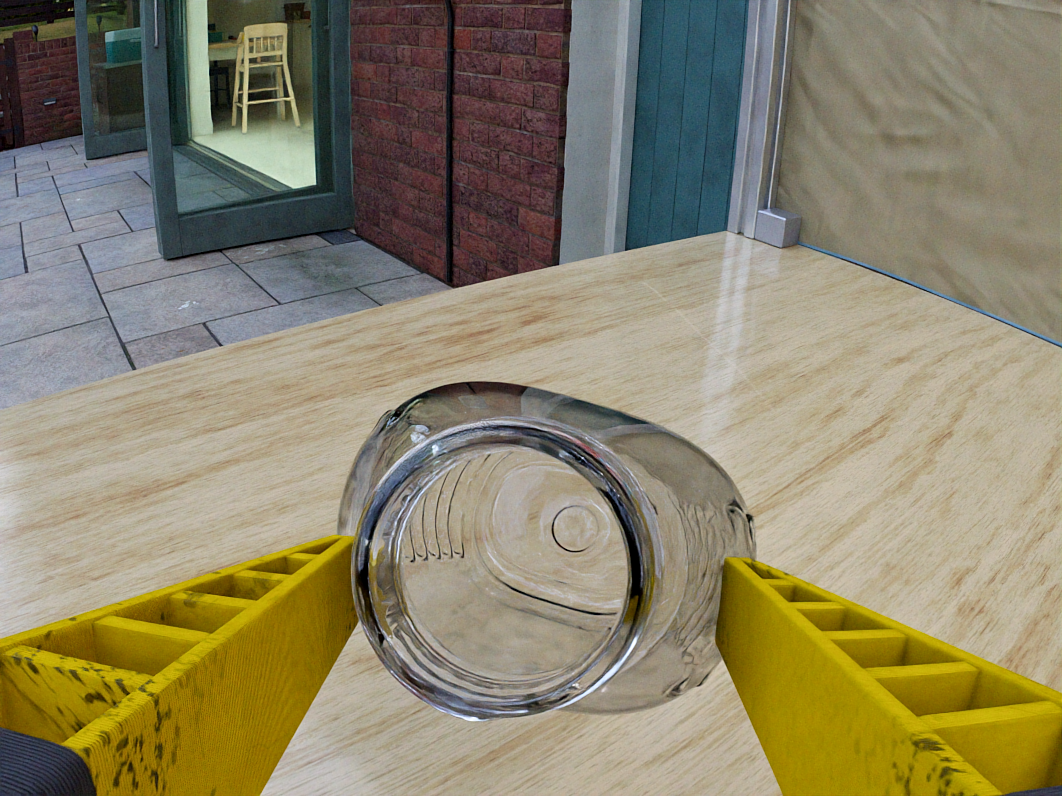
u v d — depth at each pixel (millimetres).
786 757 77
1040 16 569
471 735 278
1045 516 406
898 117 734
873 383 559
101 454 433
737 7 1780
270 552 367
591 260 782
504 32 2155
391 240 3071
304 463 438
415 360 563
